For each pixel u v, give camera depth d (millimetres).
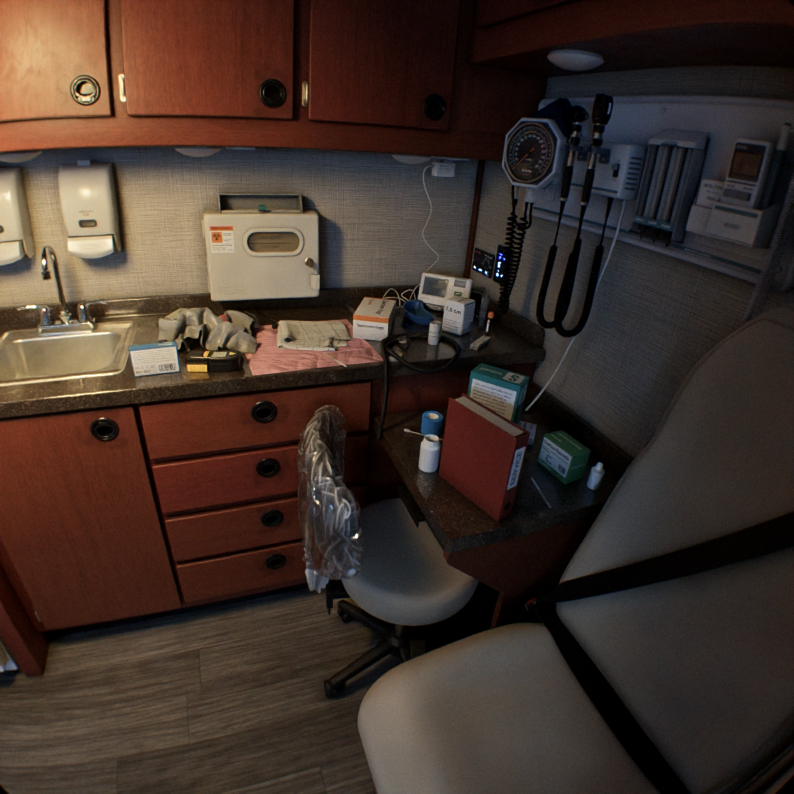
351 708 1317
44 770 1036
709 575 761
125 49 912
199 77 989
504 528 998
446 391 1419
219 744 1190
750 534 689
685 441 817
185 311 1294
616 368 1187
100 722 1193
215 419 1180
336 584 1254
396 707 892
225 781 1107
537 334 1442
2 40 806
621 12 718
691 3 595
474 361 1363
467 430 1018
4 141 919
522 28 962
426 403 1414
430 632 1562
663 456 848
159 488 1214
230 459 1248
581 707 893
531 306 1487
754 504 701
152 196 1350
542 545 1097
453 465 1086
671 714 778
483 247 1710
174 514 1290
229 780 1110
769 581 667
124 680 1316
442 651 991
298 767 1159
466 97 1227
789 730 583
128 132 1006
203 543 1345
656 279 1041
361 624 1573
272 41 1003
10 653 1234
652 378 1084
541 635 1027
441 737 839
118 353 1216
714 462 769
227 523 1341
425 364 1309
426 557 1179
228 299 1452
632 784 752
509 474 951
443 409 1425
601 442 1236
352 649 1488
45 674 1288
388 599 1075
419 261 1743
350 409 1305
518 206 1489
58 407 1018
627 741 821
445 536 969
